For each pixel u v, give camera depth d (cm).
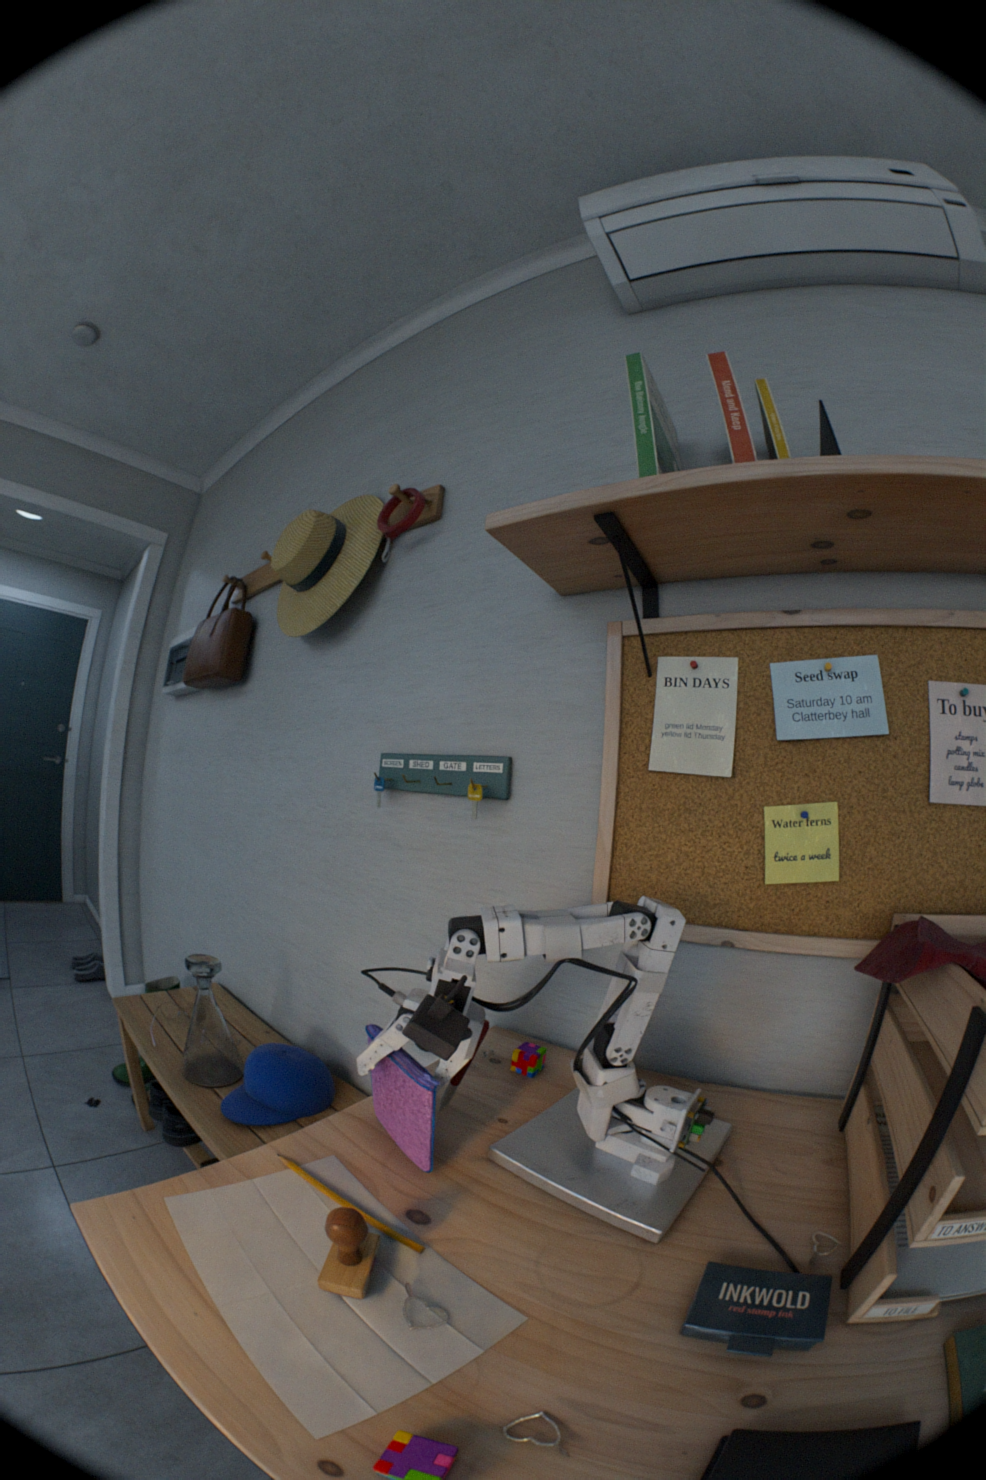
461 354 90.0
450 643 79.6
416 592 85.9
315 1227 22.7
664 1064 51.7
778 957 46.4
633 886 57.0
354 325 101.9
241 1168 27.3
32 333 62.6
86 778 259.1
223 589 126.5
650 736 58.0
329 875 91.2
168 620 175.7
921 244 21.0
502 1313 16.2
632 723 59.6
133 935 163.1
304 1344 11.2
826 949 42.0
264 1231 20.8
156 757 162.2
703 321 56.5
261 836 107.5
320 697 98.8
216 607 142.0
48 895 228.4
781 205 30.6
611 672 61.2
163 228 49.1
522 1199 28.8
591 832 62.2
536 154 44.2
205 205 46.8
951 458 22.7
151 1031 77.6
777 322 48.6
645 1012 33.7
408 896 78.9
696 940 51.0
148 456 151.3
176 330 88.8
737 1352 8.8
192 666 118.3
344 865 88.9
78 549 224.5
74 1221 40.7
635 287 57.7
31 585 211.7
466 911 71.9
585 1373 10.4
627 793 59.0
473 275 84.3
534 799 67.6
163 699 164.2
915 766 38.9
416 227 67.5
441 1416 7.1
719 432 55.6
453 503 83.6
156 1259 14.0
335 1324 13.6
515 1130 37.5
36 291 47.5
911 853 38.2
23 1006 113.2
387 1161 32.7
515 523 49.2
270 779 107.2
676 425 59.5
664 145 35.3
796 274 42.4
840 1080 38.2
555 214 61.9
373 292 89.4
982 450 31.3
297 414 135.3
